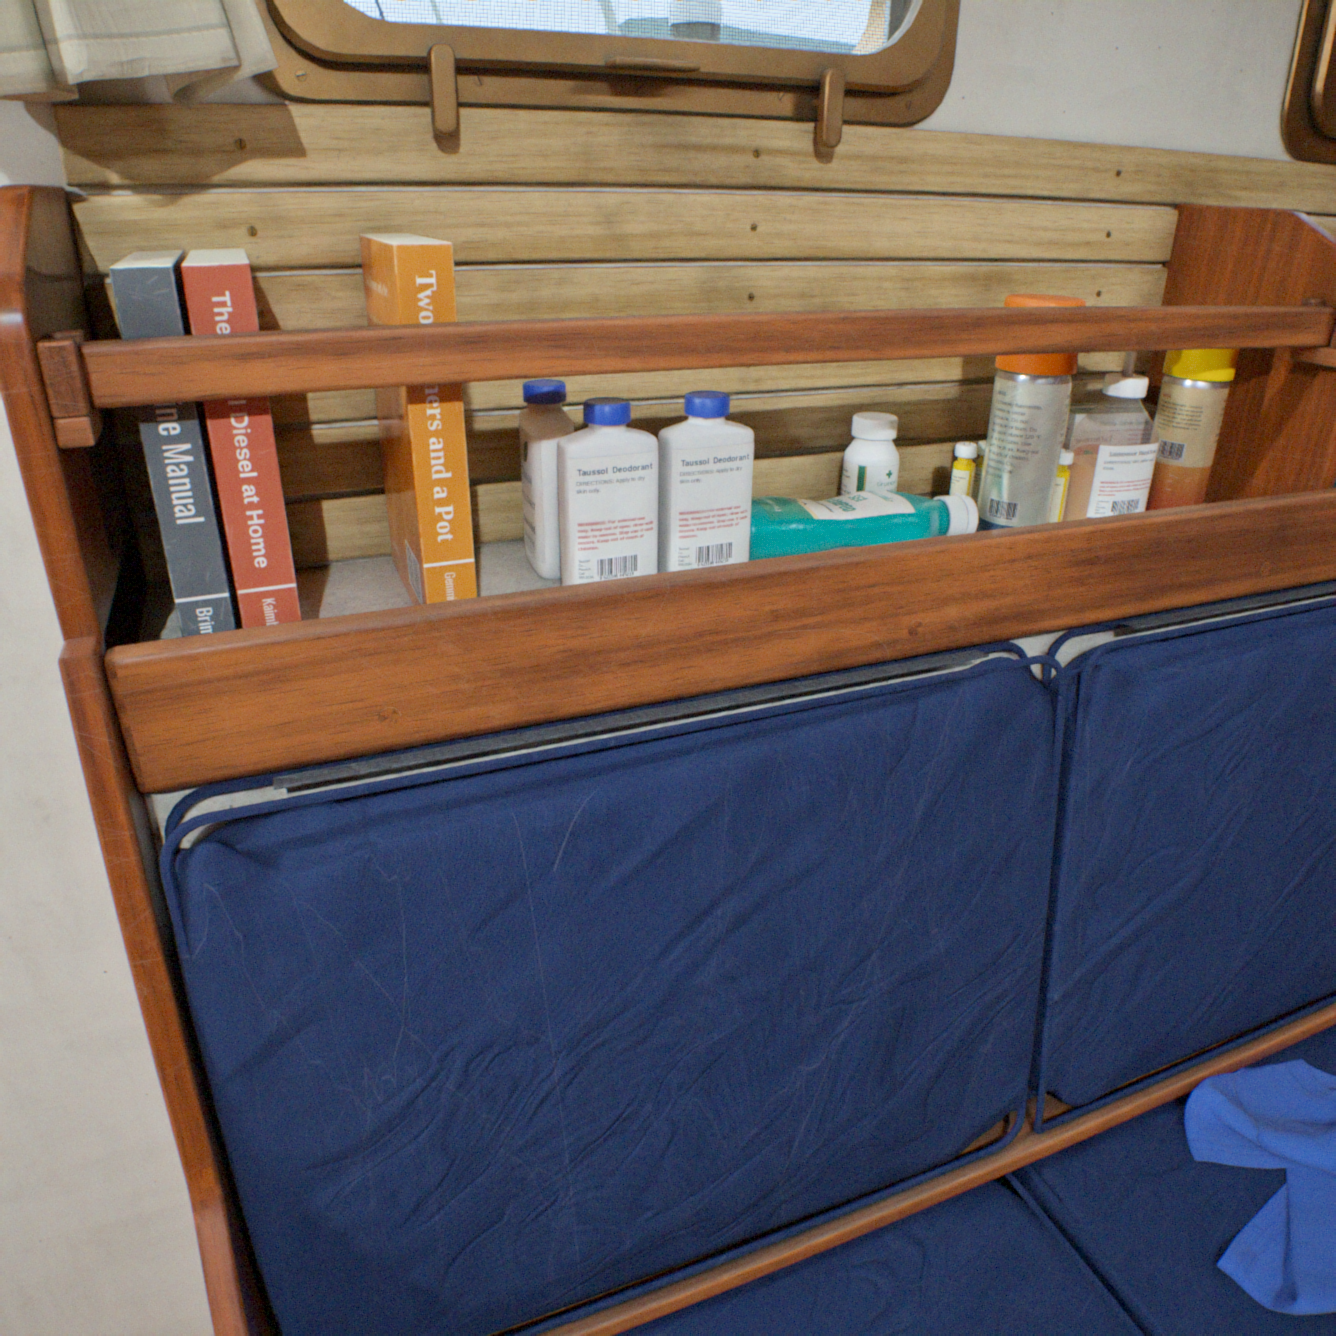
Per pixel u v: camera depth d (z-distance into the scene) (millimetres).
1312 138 902
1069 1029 803
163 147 570
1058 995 784
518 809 556
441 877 544
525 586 683
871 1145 744
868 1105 729
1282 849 847
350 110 600
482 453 722
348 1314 605
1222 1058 906
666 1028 636
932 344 616
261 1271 576
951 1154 799
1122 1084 883
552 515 674
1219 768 777
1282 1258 756
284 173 600
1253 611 824
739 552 677
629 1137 649
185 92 543
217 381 470
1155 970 818
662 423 767
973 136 767
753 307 756
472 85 623
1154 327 680
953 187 778
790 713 635
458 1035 576
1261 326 719
